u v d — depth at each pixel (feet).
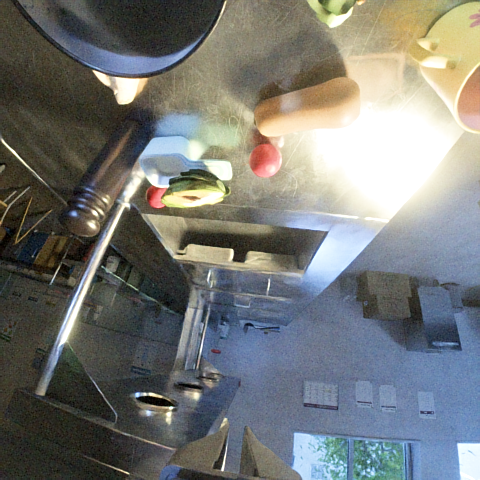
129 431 1.023
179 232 2.971
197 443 0.332
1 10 0.676
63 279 9.315
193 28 0.426
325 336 8.889
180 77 0.896
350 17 0.616
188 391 2.390
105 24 0.345
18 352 9.251
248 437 0.399
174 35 0.410
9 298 10.646
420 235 6.049
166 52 0.352
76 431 0.993
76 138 1.283
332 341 8.757
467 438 6.275
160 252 2.745
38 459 6.499
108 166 0.959
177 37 0.400
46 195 7.633
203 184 1.025
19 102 1.077
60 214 0.816
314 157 1.157
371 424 7.047
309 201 1.473
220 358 8.801
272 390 8.031
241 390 8.120
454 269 7.440
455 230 5.529
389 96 0.804
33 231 11.201
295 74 0.816
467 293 9.050
